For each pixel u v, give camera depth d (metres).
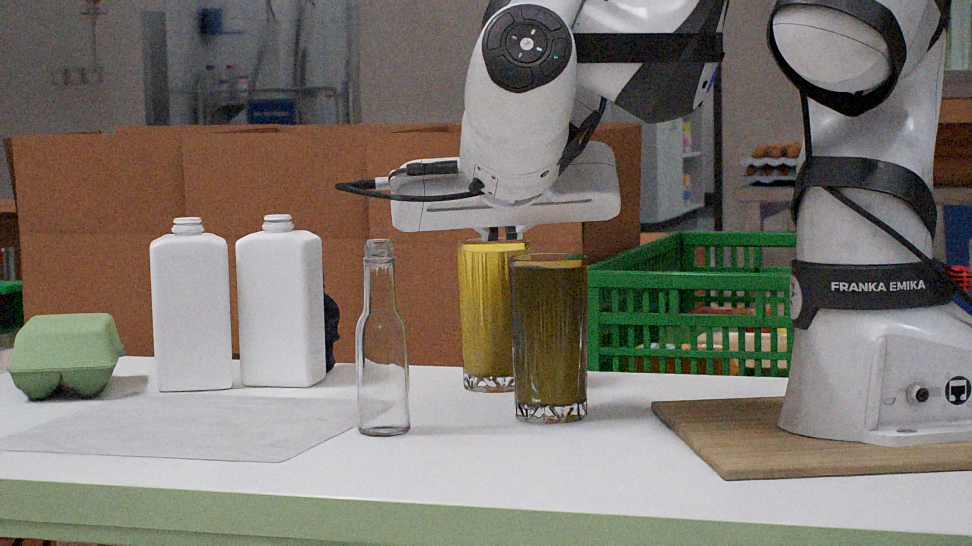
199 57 13.565
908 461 1.481
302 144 2.933
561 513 1.389
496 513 1.406
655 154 12.619
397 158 2.817
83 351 1.888
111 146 3.093
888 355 1.552
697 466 1.524
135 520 1.511
